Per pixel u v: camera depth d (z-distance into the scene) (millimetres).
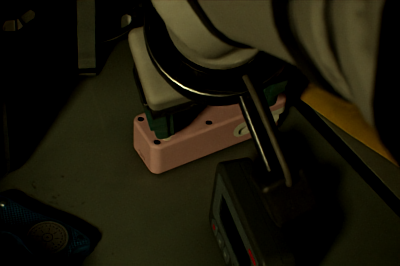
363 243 658
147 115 594
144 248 643
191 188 678
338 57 226
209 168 691
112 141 701
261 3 279
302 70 262
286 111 733
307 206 482
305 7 236
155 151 667
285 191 477
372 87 213
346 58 220
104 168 684
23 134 699
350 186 690
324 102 739
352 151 712
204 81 484
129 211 662
